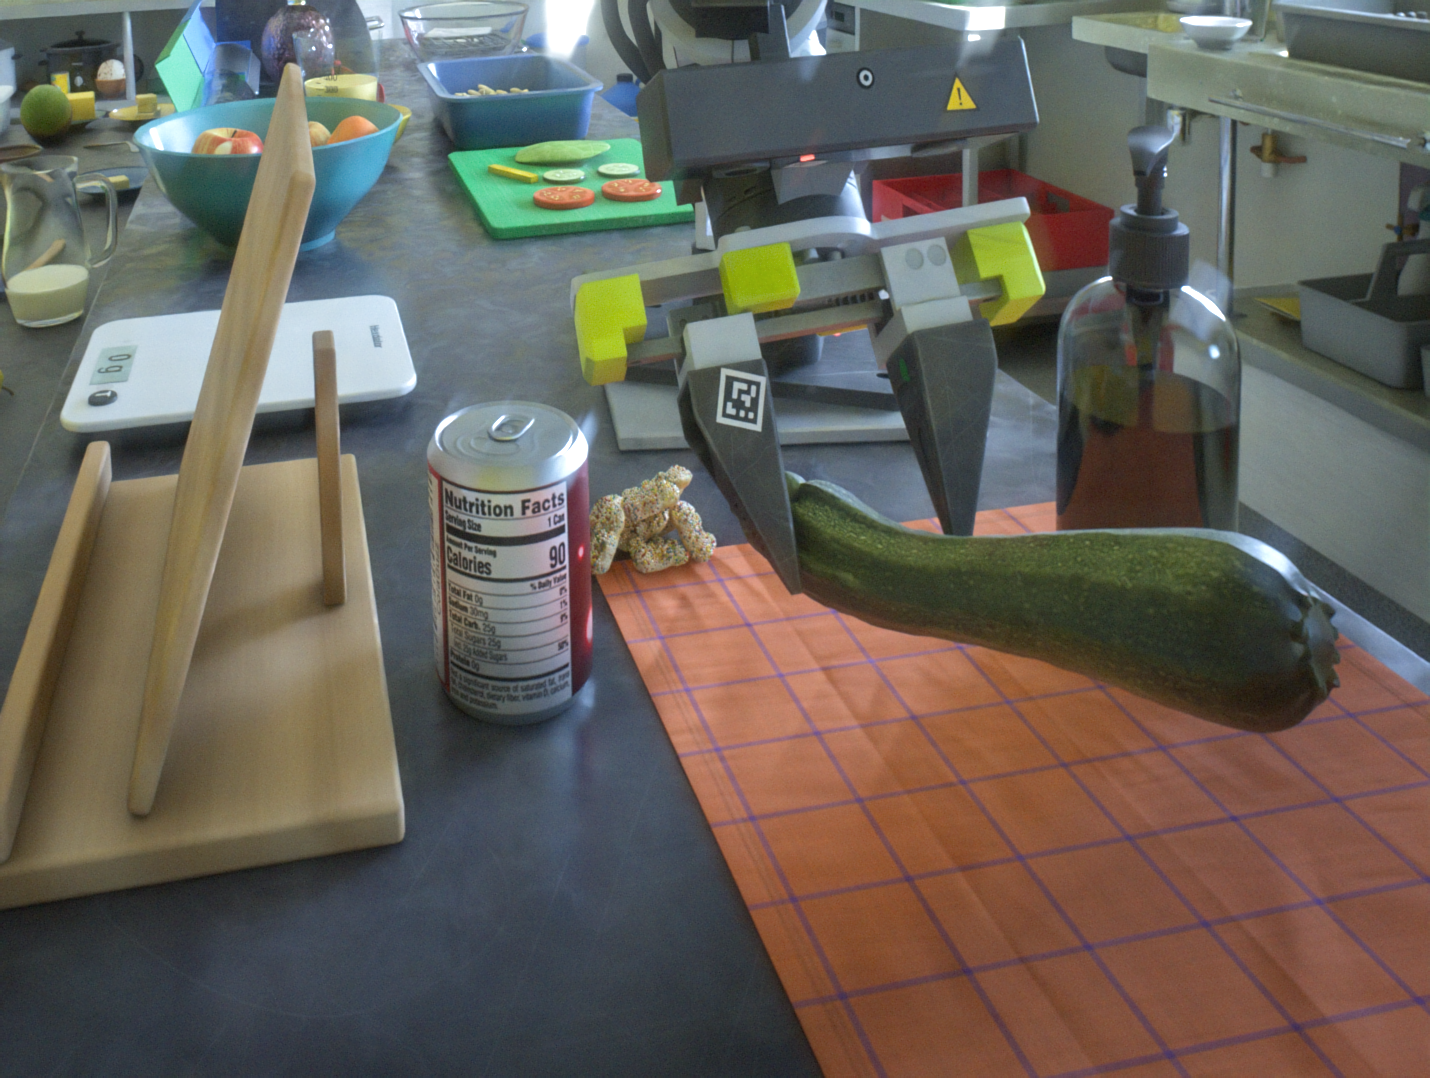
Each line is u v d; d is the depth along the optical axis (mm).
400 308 936
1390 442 2168
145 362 801
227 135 1131
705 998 360
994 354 391
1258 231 3104
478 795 443
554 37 5669
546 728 475
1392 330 2189
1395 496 2163
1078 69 3778
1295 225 2989
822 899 391
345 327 846
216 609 535
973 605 345
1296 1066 331
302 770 437
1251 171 3118
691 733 467
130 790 416
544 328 882
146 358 807
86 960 382
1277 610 285
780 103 375
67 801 427
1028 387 3350
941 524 388
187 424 737
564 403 759
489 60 1692
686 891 397
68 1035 358
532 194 1197
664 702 485
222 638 515
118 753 450
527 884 403
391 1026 356
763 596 551
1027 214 422
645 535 585
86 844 408
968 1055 338
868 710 475
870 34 3984
